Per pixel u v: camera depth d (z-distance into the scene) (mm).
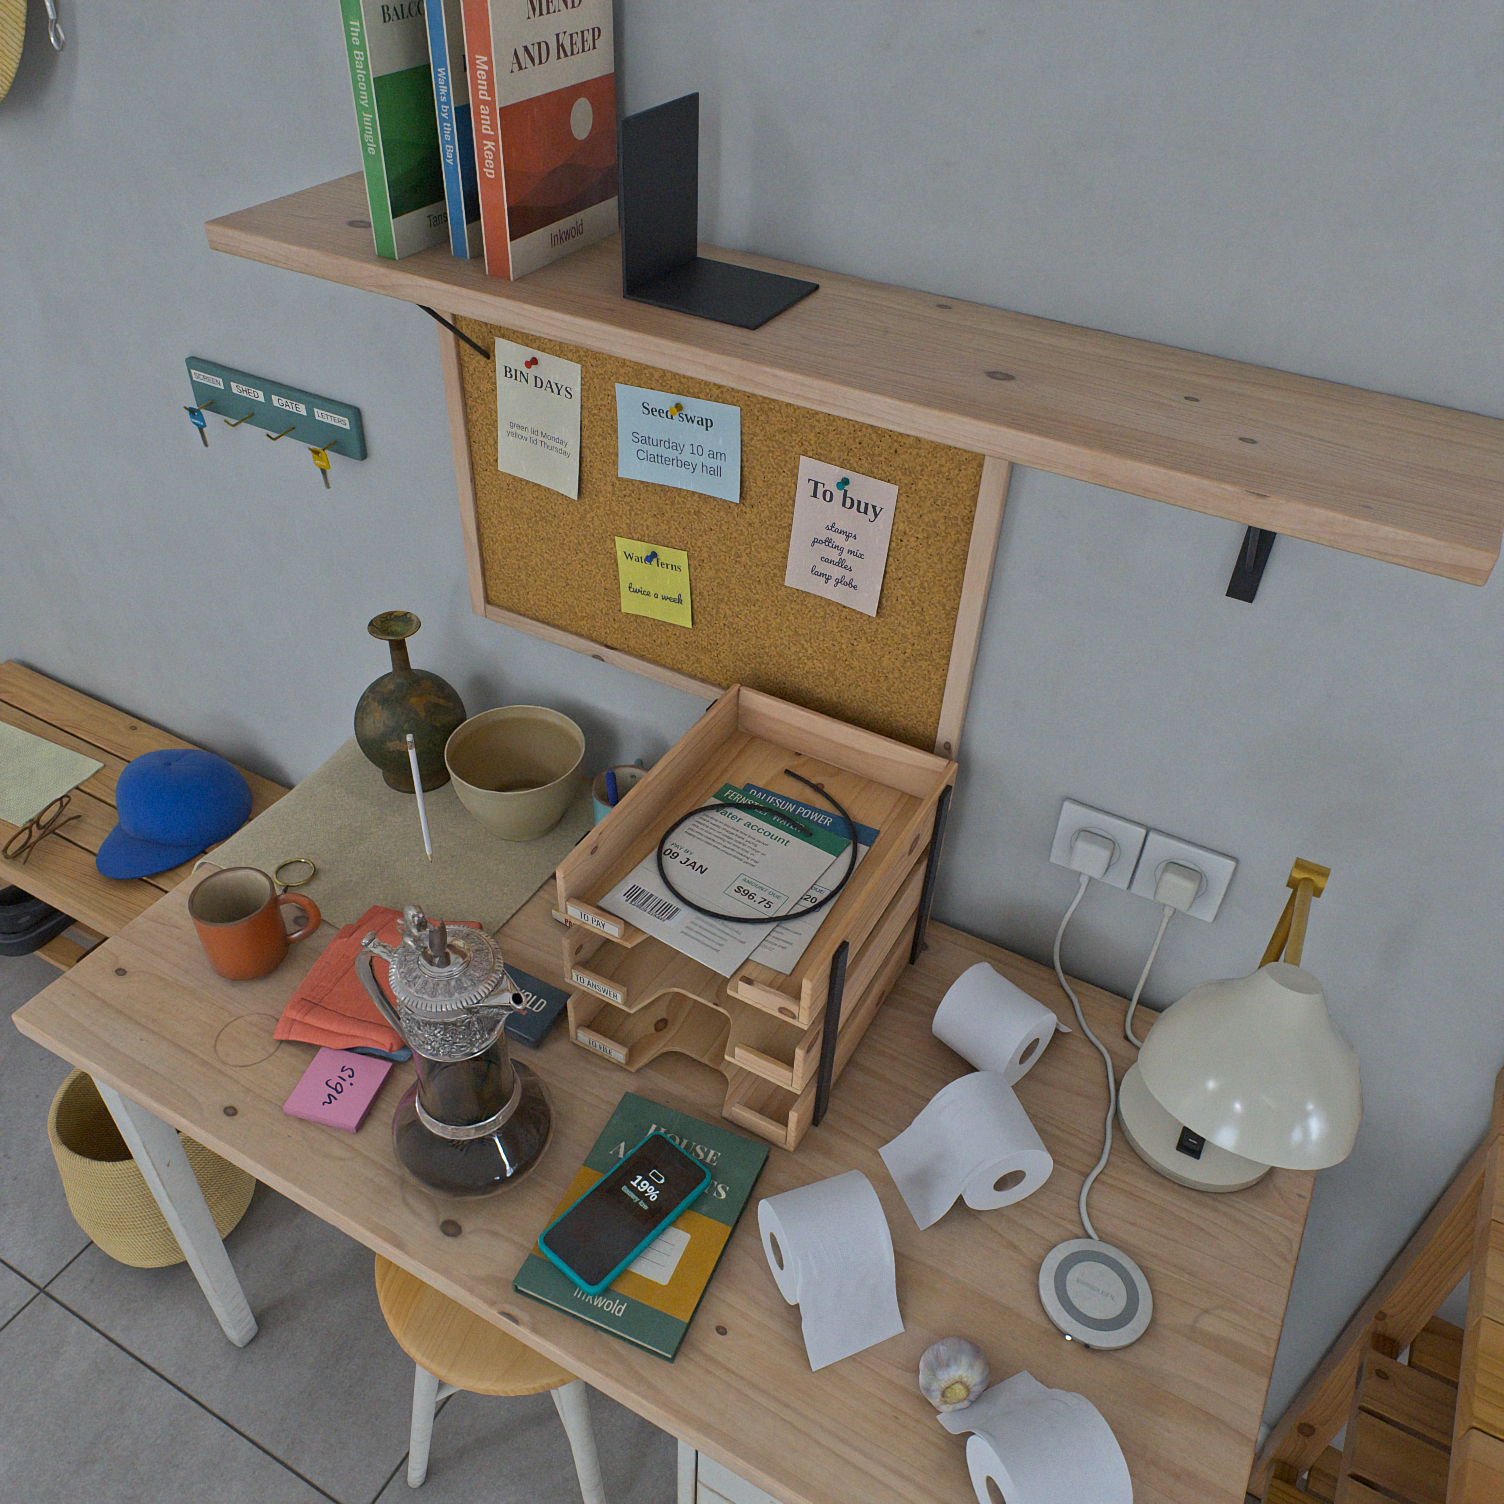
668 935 1119
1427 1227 1272
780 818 1242
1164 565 1061
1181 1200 1155
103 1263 1835
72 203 1486
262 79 1246
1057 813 1265
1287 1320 1524
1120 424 846
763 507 1220
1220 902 1217
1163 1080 824
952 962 1367
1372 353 894
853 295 1016
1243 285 911
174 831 1827
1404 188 830
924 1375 991
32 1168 1948
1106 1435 909
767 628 1304
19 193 1524
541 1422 1687
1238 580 1029
